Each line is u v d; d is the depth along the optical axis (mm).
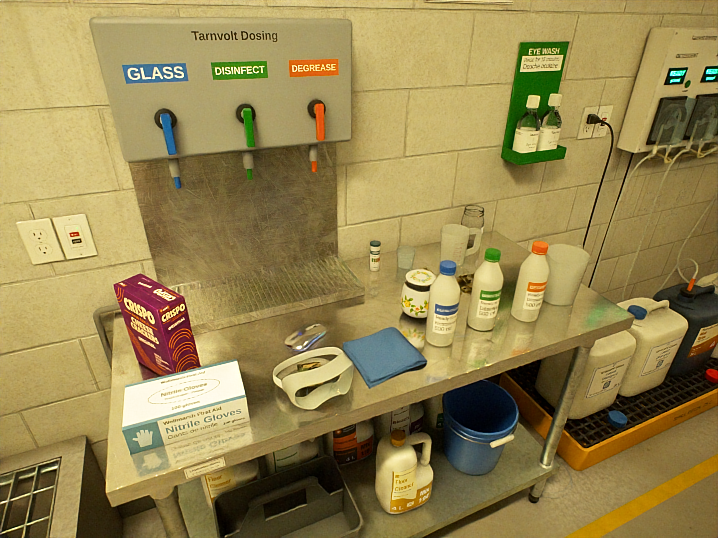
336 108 1106
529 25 1369
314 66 1039
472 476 1534
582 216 1888
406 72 1277
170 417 822
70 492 1220
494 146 1527
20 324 1162
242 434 871
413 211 1513
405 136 1370
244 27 945
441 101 1365
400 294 1309
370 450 1583
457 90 1370
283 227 1336
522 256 1523
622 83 1634
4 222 1043
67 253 1123
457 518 1431
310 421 900
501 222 1708
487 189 1603
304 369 954
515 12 1330
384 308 1246
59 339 1221
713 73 1669
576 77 1535
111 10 946
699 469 1819
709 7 1638
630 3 1485
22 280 1116
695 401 1973
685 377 2113
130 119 937
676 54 1551
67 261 1138
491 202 1640
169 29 893
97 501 1355
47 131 997
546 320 1207
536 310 1181
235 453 846
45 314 1176
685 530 1603
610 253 2094
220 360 1053
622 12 1489
